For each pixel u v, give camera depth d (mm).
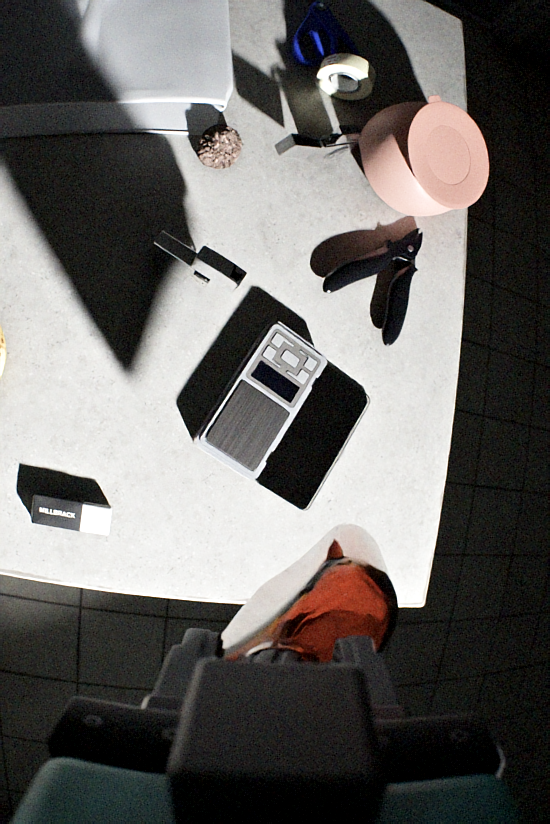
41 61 330
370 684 128
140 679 1151
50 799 68
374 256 467
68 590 1105
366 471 472
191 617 1203
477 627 1500
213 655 142
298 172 457
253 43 445
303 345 436
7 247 369
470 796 76
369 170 458
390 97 498
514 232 1594
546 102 1733
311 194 461
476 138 445
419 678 1424
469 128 438
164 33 367
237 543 430
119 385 401
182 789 60
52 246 382
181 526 415
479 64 1607
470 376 1498
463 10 1611
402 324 475
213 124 420
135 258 406
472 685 1498
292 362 432
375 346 479
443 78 528
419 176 425
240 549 431
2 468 366
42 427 379
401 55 508
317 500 455
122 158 402
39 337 379
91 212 393
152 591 404
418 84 513
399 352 487
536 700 1613
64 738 88
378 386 478
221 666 90
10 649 1044
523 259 1601
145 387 408
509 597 1547
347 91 460
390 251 477
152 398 410
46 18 331
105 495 395
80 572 385
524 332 1586
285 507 445
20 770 1015
